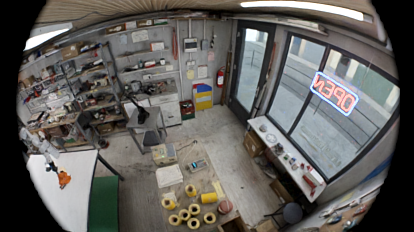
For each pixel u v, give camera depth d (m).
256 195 1.623
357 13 0.261
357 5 0.212
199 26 2.206
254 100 2.333
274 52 1.578
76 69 1.659
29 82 1.015
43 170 0.709
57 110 1.597
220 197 0.892
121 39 1.805
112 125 2.413
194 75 2.796
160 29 1.990
